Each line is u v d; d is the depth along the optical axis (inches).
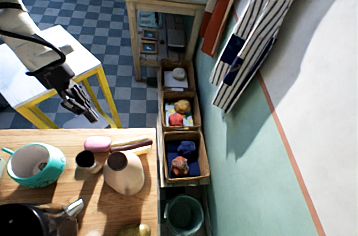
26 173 20.12
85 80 48.47
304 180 19.19
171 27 78.92
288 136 21.41
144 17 79.24
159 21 79.48
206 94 53.22
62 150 23.50
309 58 18.53
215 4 36.30
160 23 78.81
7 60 29.55
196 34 58.47
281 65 22.52
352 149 14.60
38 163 21.70
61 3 93.79
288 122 21.41
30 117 29.16
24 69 29.19
